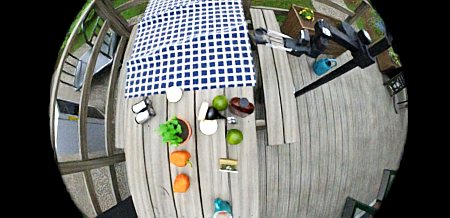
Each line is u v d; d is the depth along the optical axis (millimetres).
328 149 1302
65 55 382
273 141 872
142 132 581
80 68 1121
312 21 1098
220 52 638
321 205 1191
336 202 1186
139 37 656
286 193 1228
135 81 612
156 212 517
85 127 710
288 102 913
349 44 375
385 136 1323
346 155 1287
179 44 611
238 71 624
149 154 564
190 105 601
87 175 617
